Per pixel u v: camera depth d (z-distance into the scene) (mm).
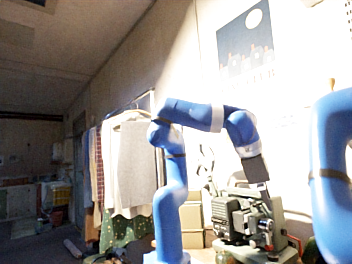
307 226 816
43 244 3092
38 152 5419
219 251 813
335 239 234
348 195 257
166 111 599
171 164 719
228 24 1127
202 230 891
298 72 846
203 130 569
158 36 1690
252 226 710
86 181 1602
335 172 267
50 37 2113
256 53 994
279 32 908
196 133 1324
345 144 302
